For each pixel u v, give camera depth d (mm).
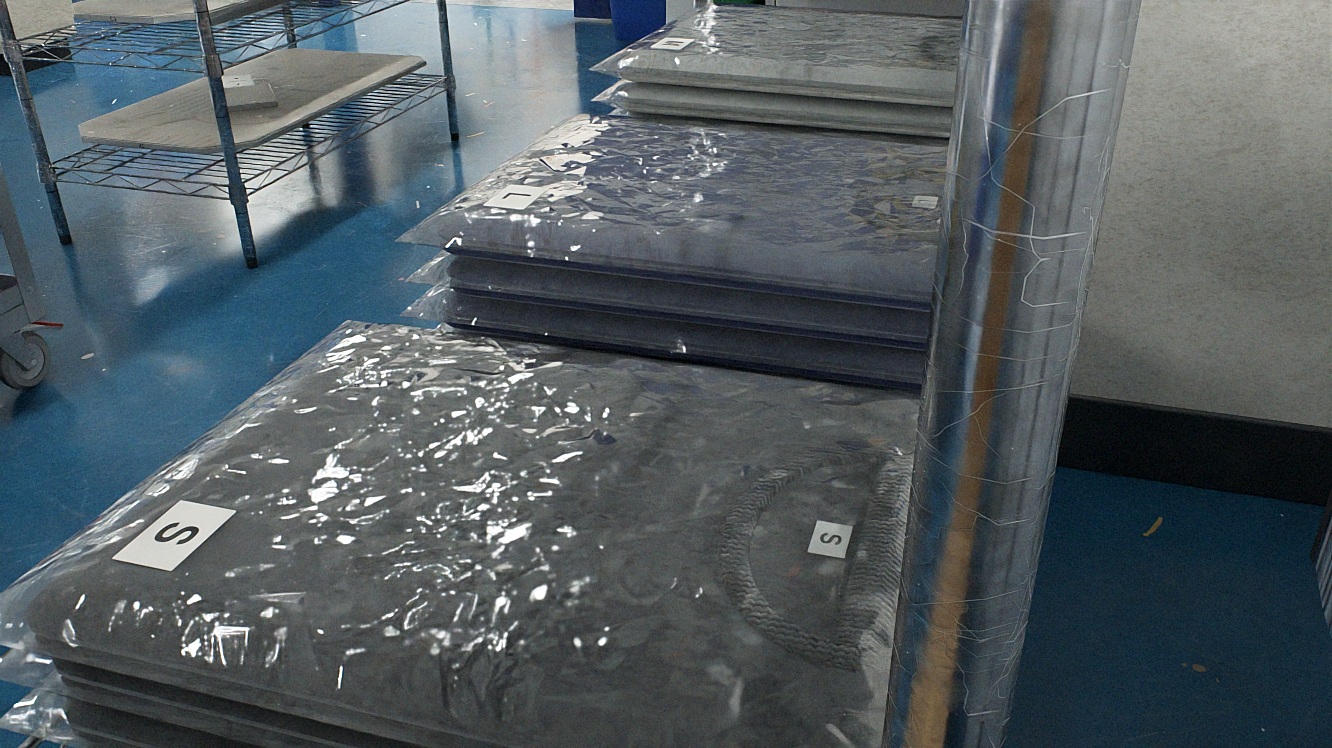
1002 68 168
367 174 2931
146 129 2471
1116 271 1553
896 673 234
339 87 2774
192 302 2247
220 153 3099
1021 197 175
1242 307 1524
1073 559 1506
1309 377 1541
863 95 1001
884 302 688
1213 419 1596
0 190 1779
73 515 1614
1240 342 1547
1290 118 1402
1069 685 1303
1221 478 1633
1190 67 1409
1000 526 203
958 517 205
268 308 2219
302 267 2397
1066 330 187
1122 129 1466
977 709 225
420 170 2956
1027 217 176
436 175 2919
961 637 217
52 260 2443
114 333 2128
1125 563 1498
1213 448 1615
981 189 178
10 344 1874
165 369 2000
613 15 4254
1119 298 1569
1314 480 1593
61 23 4014
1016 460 197
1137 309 1568
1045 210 175
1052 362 189
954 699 224
